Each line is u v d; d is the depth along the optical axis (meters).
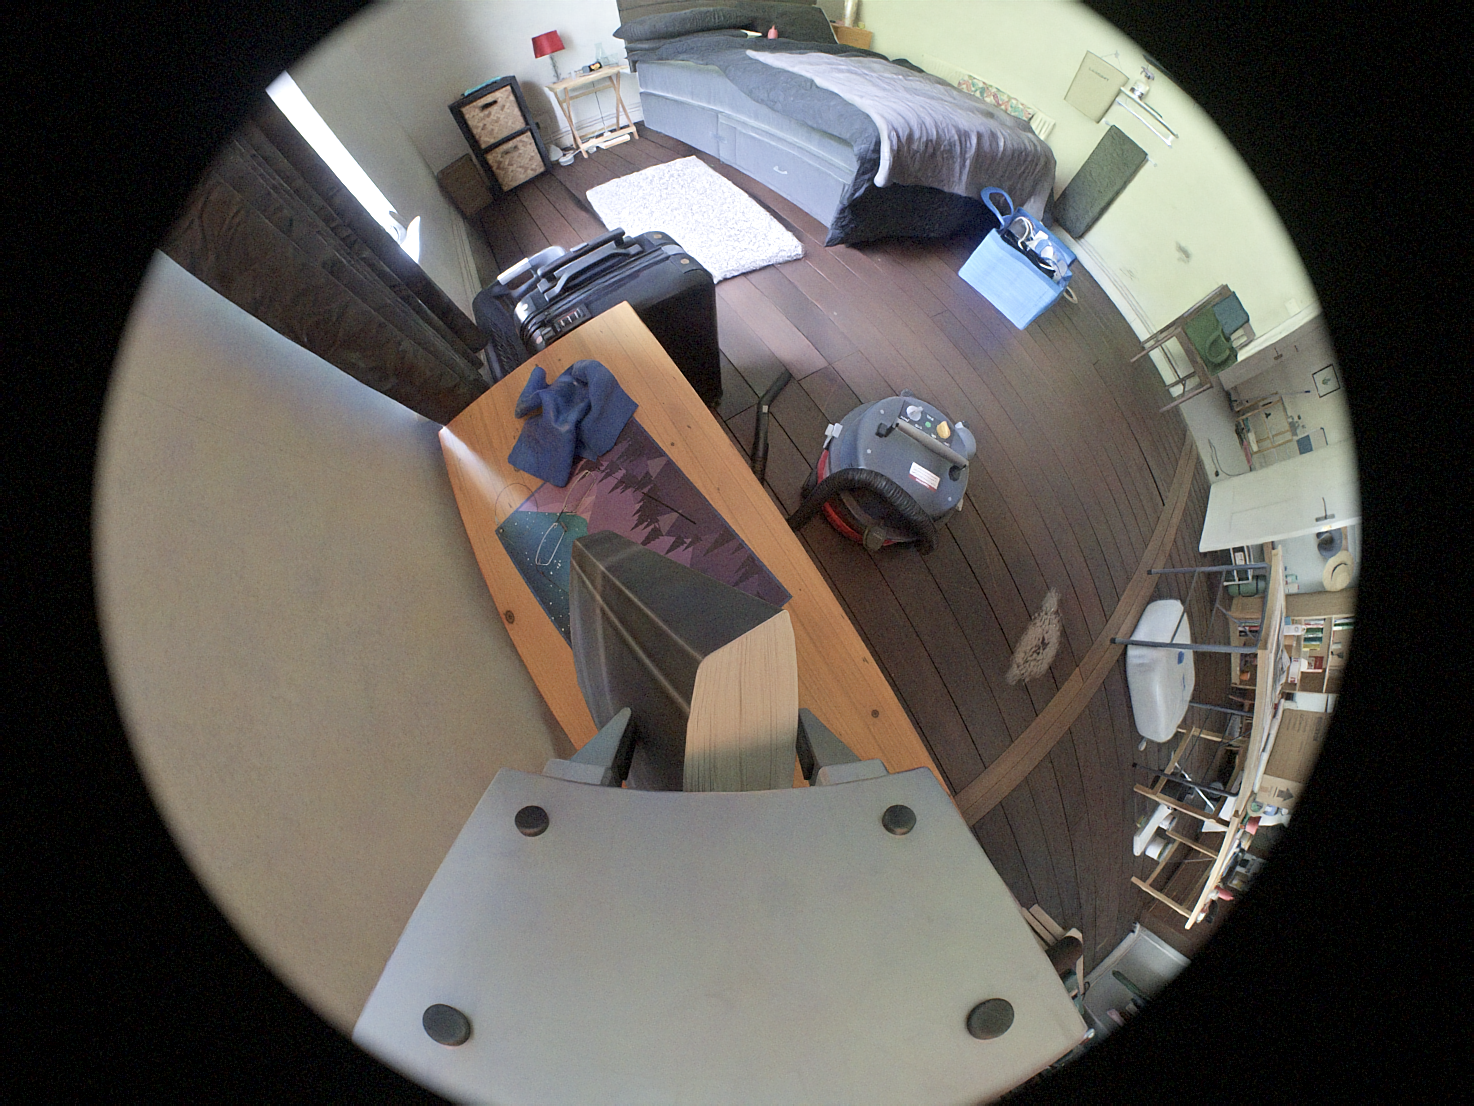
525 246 1.195
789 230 1.148
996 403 1.005
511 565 0.384
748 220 1.101
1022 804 0.764
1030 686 0.846
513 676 0.387
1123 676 0.812
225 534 0.082
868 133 0.537
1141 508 0.924
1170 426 0.992
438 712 0.240
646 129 1.416
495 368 0.802
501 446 0.410
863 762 0.072
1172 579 0.858
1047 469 0.962
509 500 0.397
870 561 0.931
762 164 1.024
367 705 0.168
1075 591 0.888
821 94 0.533
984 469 0.966
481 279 1.173
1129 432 0.984
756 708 0.080
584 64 0.828
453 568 0.387
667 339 0.595
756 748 0.083
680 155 1.304
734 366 1.036
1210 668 0.725
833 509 0.850
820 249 1.125
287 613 0.128
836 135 0.669
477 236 1.254
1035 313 0.939
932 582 0.916
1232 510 0.645
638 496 0.392
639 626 0.097
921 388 1.014
